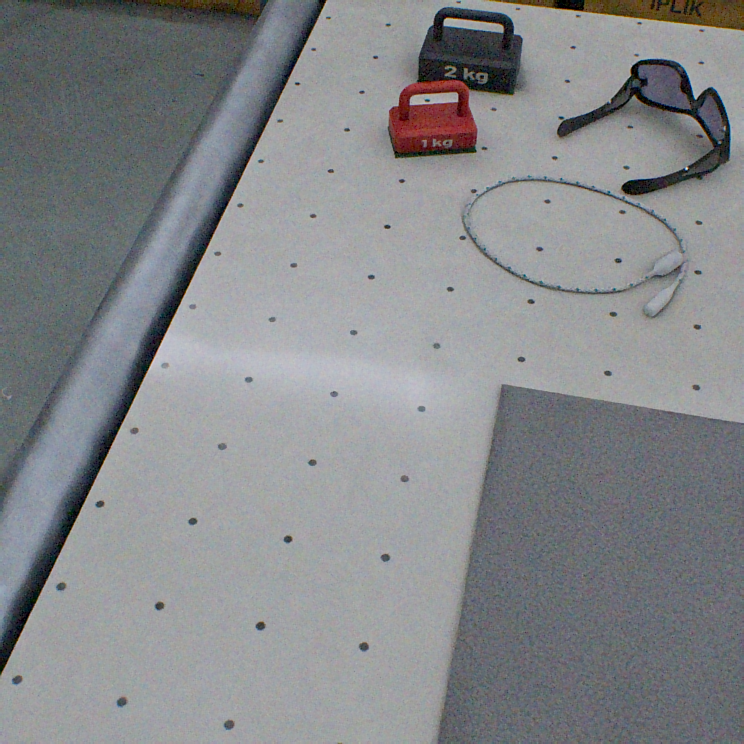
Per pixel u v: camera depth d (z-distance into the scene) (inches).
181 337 37.90
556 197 43.44
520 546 31.94
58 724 28.31
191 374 36.72
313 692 29.00
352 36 51.53
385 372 36.89
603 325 38.55
